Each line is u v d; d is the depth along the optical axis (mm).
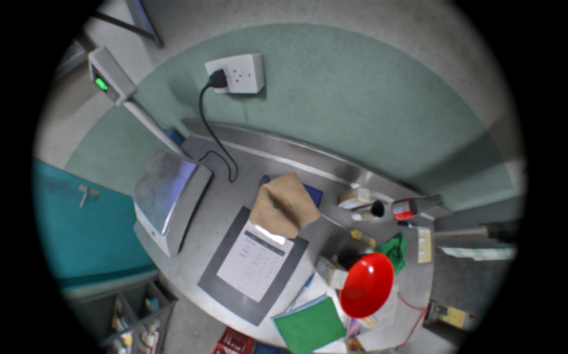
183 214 245
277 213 246
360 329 119
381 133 166
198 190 293
